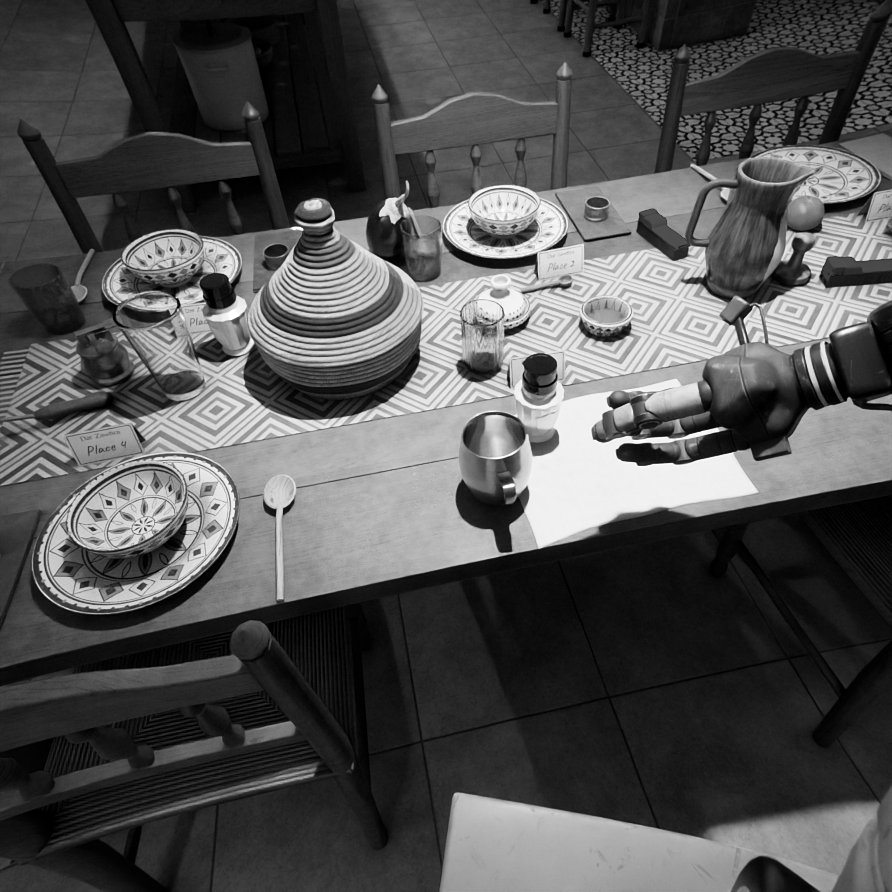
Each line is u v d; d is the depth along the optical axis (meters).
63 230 2.793
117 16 2.363
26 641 0.762
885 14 1.409
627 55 3.848
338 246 0.900
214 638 1.072
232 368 1.057
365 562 0.808
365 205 2.862
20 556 0.829
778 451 0.624
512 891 0.515
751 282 1.083
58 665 0.768
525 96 3.551
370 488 0.885
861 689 1.176
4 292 1.217
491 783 1.319
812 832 1.259
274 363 0.958
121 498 0.851
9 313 1.177
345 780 0.962
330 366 0.912
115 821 0.913
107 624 0.770
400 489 0.881
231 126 2.906
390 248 1.192
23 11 4.443
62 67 3.934
